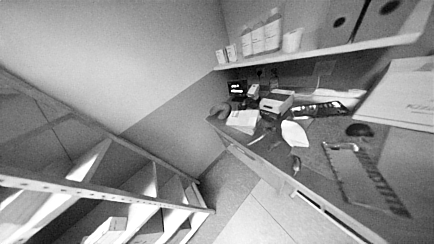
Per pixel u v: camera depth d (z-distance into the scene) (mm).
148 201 497
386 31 247
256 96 803
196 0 665
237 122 679
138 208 588
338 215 362
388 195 294
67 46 451
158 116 792
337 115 504
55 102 465
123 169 783
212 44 837
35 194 355
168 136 907
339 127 473
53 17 409
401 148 351
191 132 1046
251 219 959
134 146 734
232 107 977
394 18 231
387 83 346
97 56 510
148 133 795
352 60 483
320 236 748
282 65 722
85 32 464
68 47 453
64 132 538
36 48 411
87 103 548
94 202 748
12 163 478
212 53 866
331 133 469
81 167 451
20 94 427
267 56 517
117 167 753
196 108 974
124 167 782
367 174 338
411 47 367
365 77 487
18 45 389
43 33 408
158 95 739
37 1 380
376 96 381
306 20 508
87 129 585
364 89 500
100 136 631
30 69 420
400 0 215
